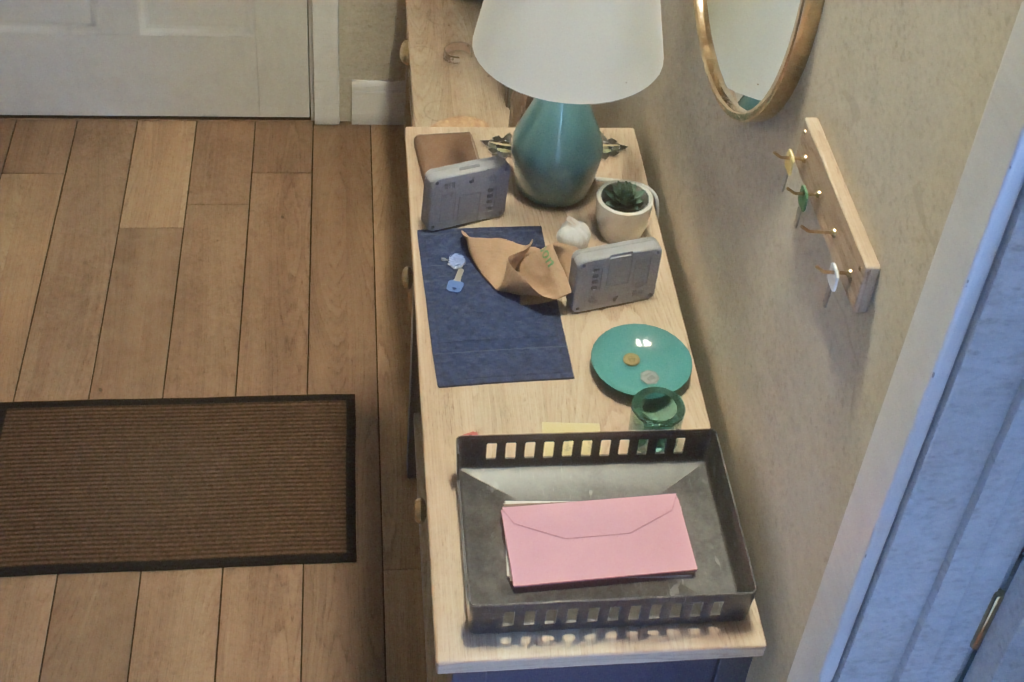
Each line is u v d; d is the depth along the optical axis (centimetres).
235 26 348.8
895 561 134.7
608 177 229.0
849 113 143.1
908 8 128.0
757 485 175.9
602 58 196.3
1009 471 125.8
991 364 118.0
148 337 304.5
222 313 312.2
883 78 134.0
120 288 314.8
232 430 286.8
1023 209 106.9
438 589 166.5
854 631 142.8
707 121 199.2
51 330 303.2
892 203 132.0
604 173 229.7
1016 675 142.2
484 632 162.1
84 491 271.8
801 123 158.2
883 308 134.3
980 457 125.9
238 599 258.0
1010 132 104.8
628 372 195.7
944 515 130.9
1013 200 107.1
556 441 179.4
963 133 116.7
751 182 177.8
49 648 246.7
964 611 141.8
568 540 171.5
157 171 346.4
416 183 222.8
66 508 268.4
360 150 360.9
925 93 124.3
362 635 255.0
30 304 308.3
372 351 308.2
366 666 250.4
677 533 173.9
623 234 213.8
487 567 169.1
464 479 178.7
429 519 174.1
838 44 146.2
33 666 243.8
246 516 271.2
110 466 276.9
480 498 176.7
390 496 279.1
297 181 349.0
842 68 145.0
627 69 199.2
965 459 125.8
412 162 226.7
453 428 185.5
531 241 206.1
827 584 145.3
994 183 107.4
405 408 296.8
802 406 158.4
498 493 177.6
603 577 168.2
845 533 140.0
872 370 137.2
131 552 262.5
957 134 117.9
